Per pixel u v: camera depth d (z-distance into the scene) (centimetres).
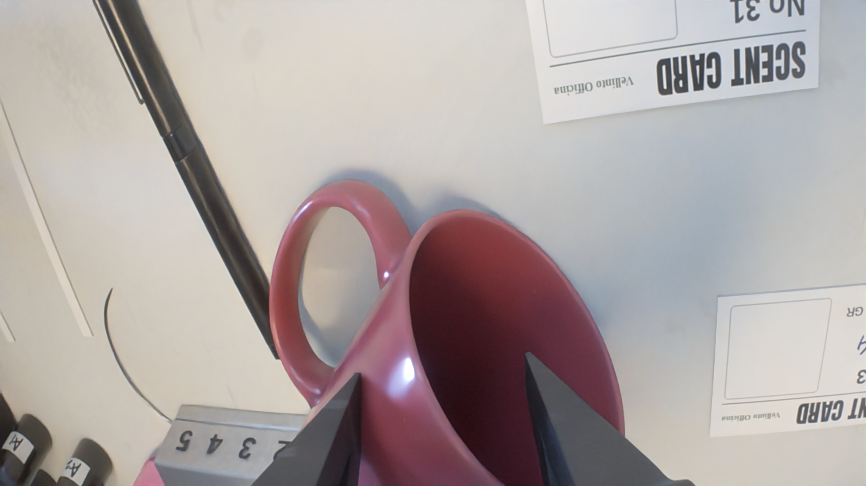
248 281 23.8
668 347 22.4
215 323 26.7
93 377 30.9
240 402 28.8
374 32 19.2
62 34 21.4
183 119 21.6
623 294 21.7
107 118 22.8
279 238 23.7
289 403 28.0
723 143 18.4
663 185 19.5
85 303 28.2
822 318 20.3
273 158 22.1
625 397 23.9
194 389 29.2
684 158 19.0
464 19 18.4
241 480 26.4
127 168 23.7
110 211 25.0
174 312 27.0
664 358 22.6
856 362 20.8
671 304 21.5
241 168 22.6
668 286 21.2
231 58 20.5
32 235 26.9
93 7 20.6
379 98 20.2
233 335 26.8
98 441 33.8
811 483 24.1
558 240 21.3
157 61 20.7
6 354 32.3
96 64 21.7
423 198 21.6
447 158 20.7
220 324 26.6
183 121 21.6
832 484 24.0
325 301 24.7
